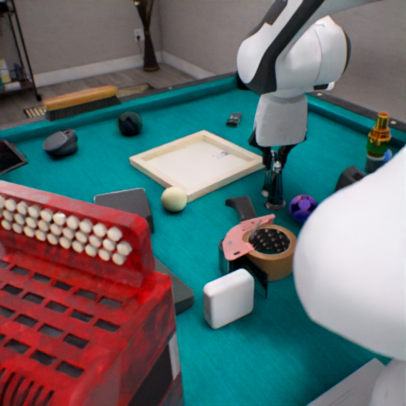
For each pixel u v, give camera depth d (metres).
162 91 1.535
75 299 0.440
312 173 1.094
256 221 0.828
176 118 1.429
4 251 0.510
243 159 1.165
